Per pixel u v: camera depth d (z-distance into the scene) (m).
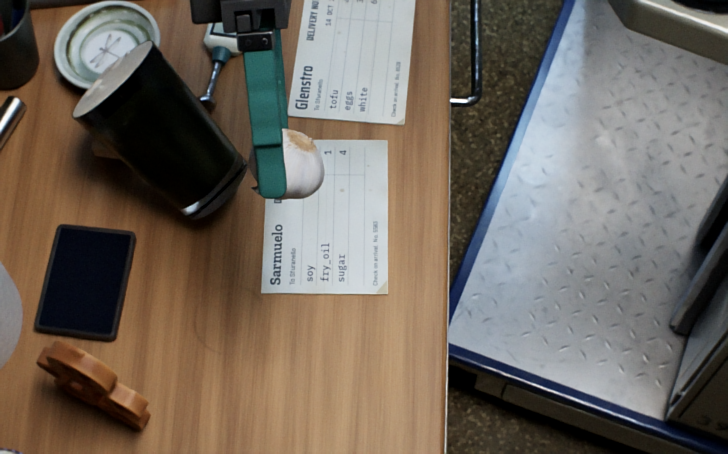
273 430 0.886
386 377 0.905
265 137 0.714
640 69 1.791
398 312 0.929
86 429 0.886
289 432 0.886
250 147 0.994
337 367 0.909
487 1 2.046
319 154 0.759
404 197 0.973
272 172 0.727
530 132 1.740
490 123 1.935
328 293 0.934
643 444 1.596
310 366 0.909
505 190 1.697
